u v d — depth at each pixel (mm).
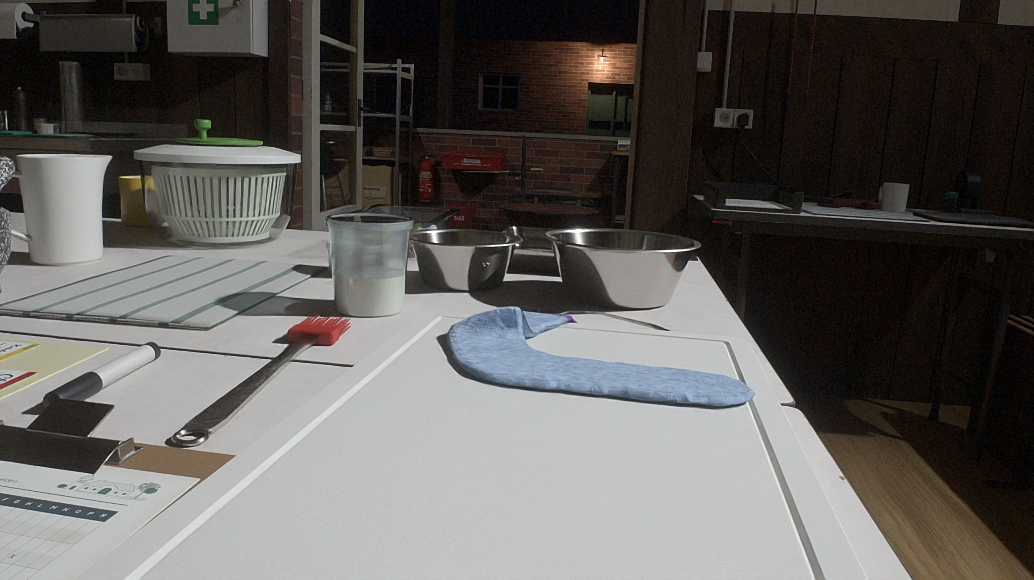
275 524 335
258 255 1150
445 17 6974
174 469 419
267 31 2894
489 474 397
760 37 2651
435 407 491
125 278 899
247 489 366
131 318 723
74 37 2883
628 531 344
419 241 927
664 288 890
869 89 2632
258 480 376
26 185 965
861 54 2612
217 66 2966
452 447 429
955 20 2543
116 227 1385
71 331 690
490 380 542
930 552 1738
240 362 626
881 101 2634
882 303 2774
